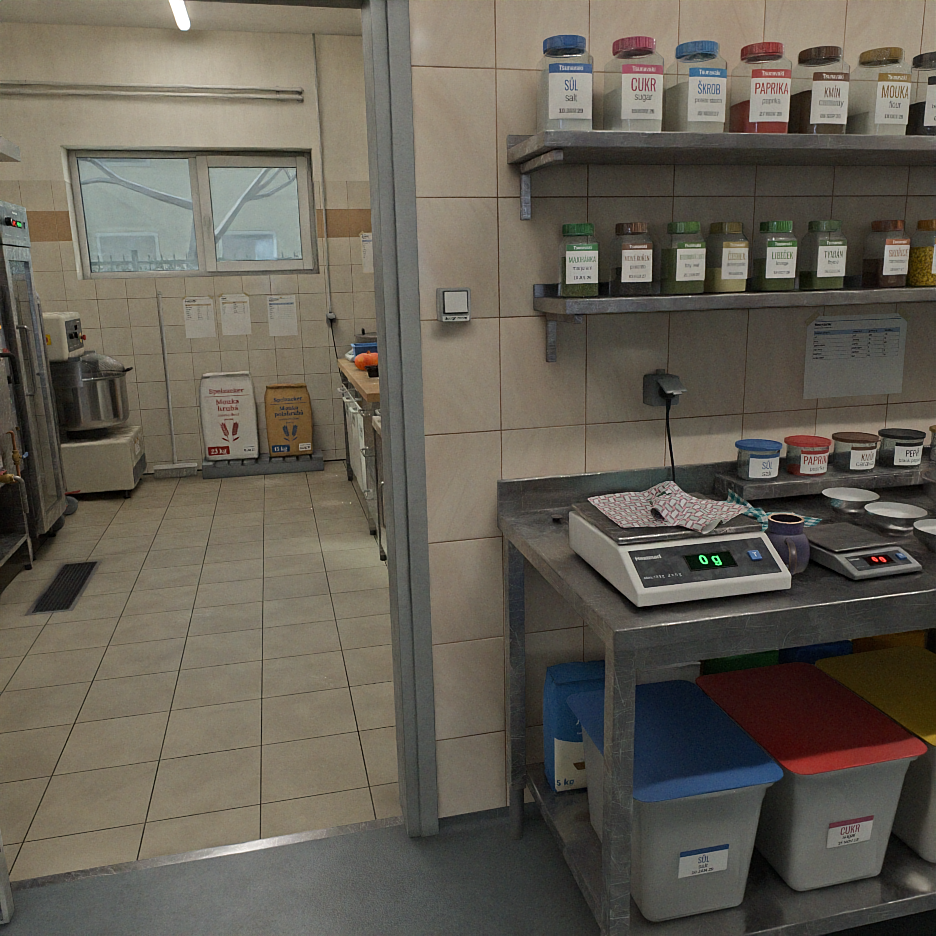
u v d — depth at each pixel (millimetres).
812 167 1994
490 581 2036
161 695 2905
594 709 1777
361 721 2704
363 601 3701
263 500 5426
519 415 1959
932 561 1570
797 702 1781
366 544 4485
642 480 2019
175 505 5357
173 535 4727
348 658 3152
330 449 6513
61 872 2044
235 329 6148
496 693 2108
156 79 5676
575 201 1878
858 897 1634
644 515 1550
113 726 2710
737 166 1949
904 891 1647
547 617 2095
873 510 1794
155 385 6106
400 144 1752
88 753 2558
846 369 2137
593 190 1882
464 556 2005
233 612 3614
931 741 1623
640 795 1479
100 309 5907
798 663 1955
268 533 4721
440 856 2068
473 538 2001
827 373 2126
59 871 2048
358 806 2271
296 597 3769
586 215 1891
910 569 1504
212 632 3414
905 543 1675
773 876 1696
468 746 2123
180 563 4256
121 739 2632
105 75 5601
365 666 3084
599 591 1463
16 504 4128
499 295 1885
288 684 2962
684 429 2068
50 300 5820
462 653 2061
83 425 5398
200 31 5675
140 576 4083
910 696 1795
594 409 2000
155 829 2196
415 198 1784
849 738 1641
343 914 1888
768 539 1483
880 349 2148
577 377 1972
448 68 1753
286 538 4622
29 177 5628
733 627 1354
